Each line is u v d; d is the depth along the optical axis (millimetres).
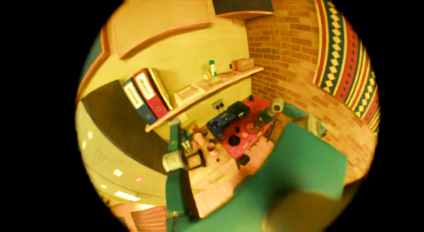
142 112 343
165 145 732
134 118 403
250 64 785
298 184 64
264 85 1103
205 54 680
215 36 624
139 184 262
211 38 616
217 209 64
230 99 1178
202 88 625
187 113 867
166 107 482
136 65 341
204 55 680
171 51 484
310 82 560
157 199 447
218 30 598
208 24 484
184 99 531
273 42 630
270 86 1028
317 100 568
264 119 534
